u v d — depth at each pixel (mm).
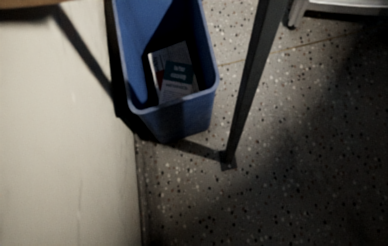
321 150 952
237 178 930
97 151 550
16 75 333
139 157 882
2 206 283
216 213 900
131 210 740
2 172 289
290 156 948
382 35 1067
